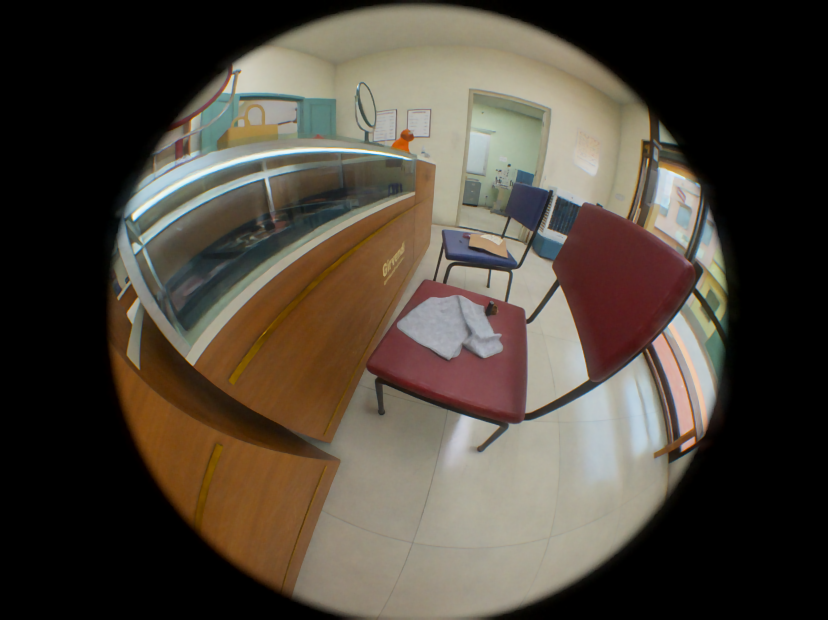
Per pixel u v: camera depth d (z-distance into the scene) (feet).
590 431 1.784
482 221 9.880
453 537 1.029
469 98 3.775
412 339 1.461
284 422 0.980
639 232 0.345
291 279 0.954
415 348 1.398
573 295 0.913
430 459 1.844
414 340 1.450
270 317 0.840
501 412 1.033
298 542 0.540
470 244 2.841
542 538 0.713
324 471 1.251
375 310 2.484
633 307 0.392
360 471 1.666
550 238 6.128
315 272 1.165
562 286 1.091
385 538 1.011
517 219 2.625
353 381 2.164
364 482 1.565
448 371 1.260
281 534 0.422
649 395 1.787
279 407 0.941
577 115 2.324
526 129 8.100
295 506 0.732
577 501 0.974
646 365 2.459
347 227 1.394
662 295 0.232
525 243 7.518
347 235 1.430
